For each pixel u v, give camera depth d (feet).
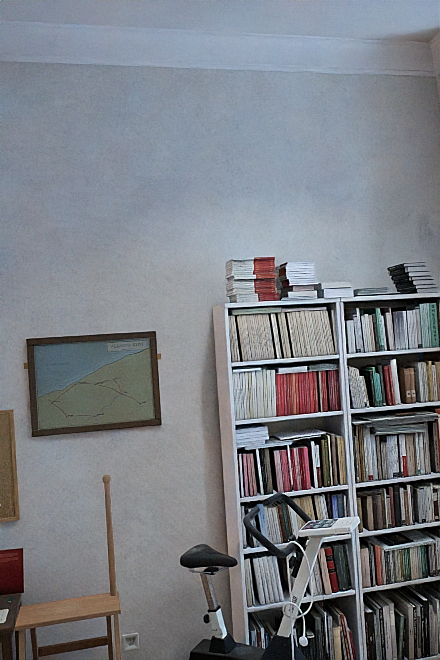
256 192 10.744
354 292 10.205
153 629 10.109
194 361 10.403
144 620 10.081
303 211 10.929
